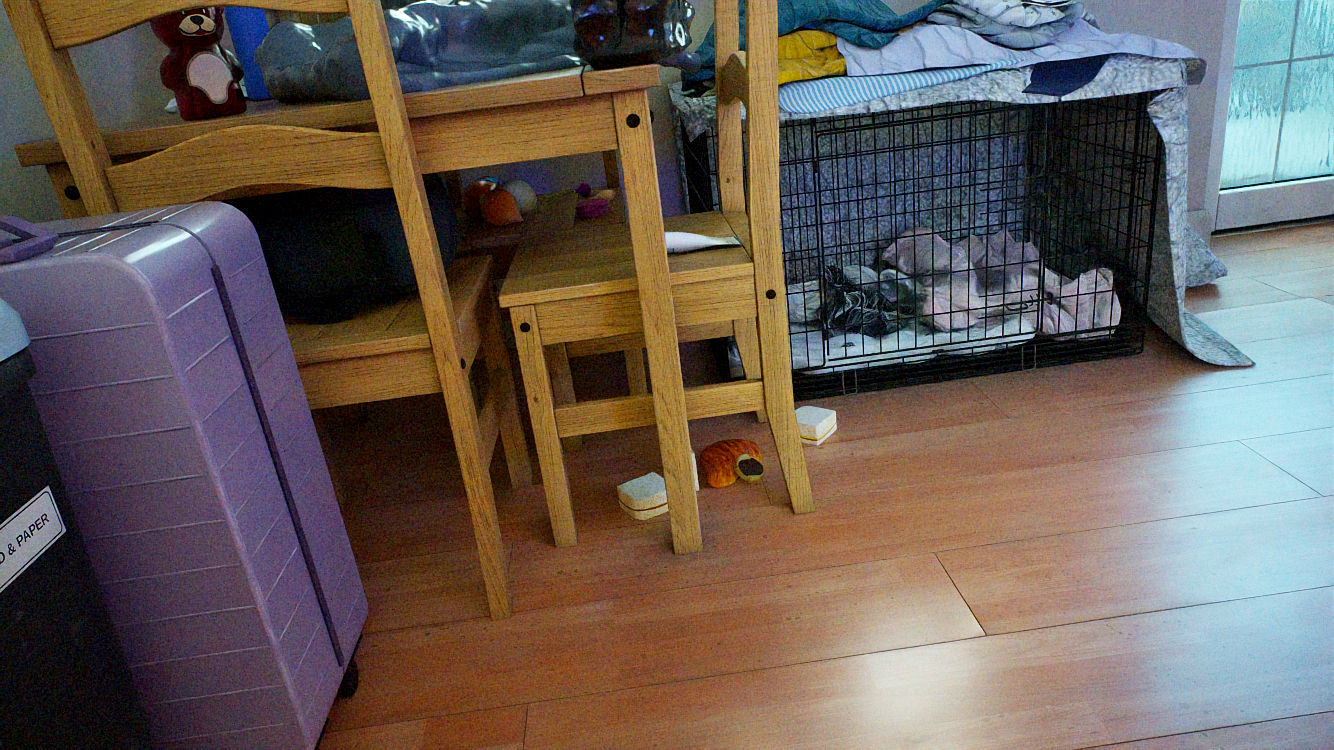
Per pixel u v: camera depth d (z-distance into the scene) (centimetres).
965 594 124.3
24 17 97.7
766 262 132.3
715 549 142.2
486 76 124.6
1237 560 124.4
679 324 135.4
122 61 172.5
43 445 74.3
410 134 109.2
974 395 183.9
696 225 159.2
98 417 82.2
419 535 157.2
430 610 135.8
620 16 111.8
